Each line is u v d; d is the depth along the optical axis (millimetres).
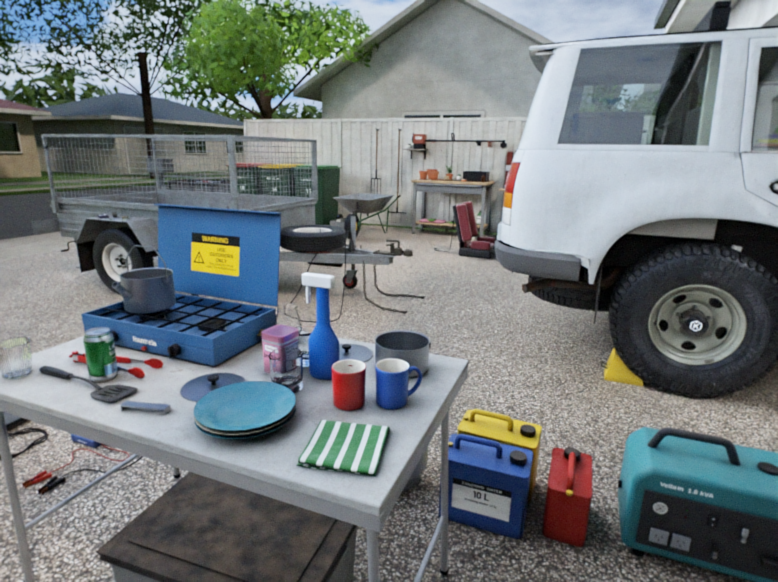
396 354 1265
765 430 2373
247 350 1451
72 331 3486
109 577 1502
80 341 1496
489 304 4272
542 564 1576
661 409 2553
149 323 1507
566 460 1783
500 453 1700
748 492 1424
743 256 2425
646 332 2670
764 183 2318
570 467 1656
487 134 7576
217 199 5468
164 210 1695
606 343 3434
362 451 959
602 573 1546
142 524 1343
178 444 986
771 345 2444
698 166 2422
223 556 1237
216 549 1258
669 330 2703
